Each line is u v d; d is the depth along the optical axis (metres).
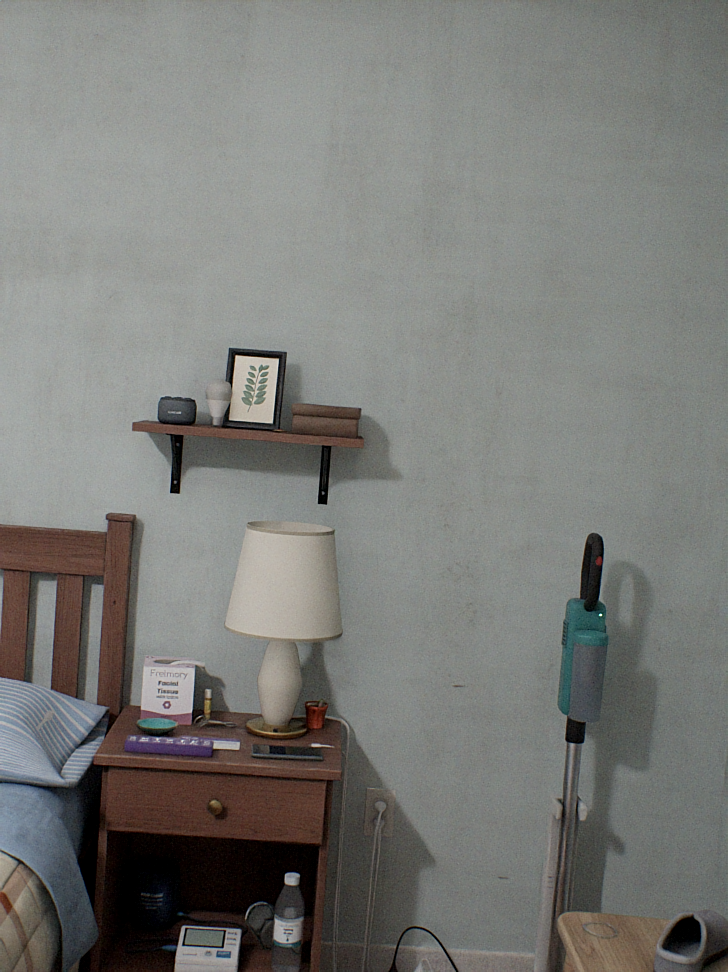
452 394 2.924
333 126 2.869
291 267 2.891
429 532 2.947
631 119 2.886
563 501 2.950
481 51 2.865
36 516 2.919
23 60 2.839
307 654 2.962
